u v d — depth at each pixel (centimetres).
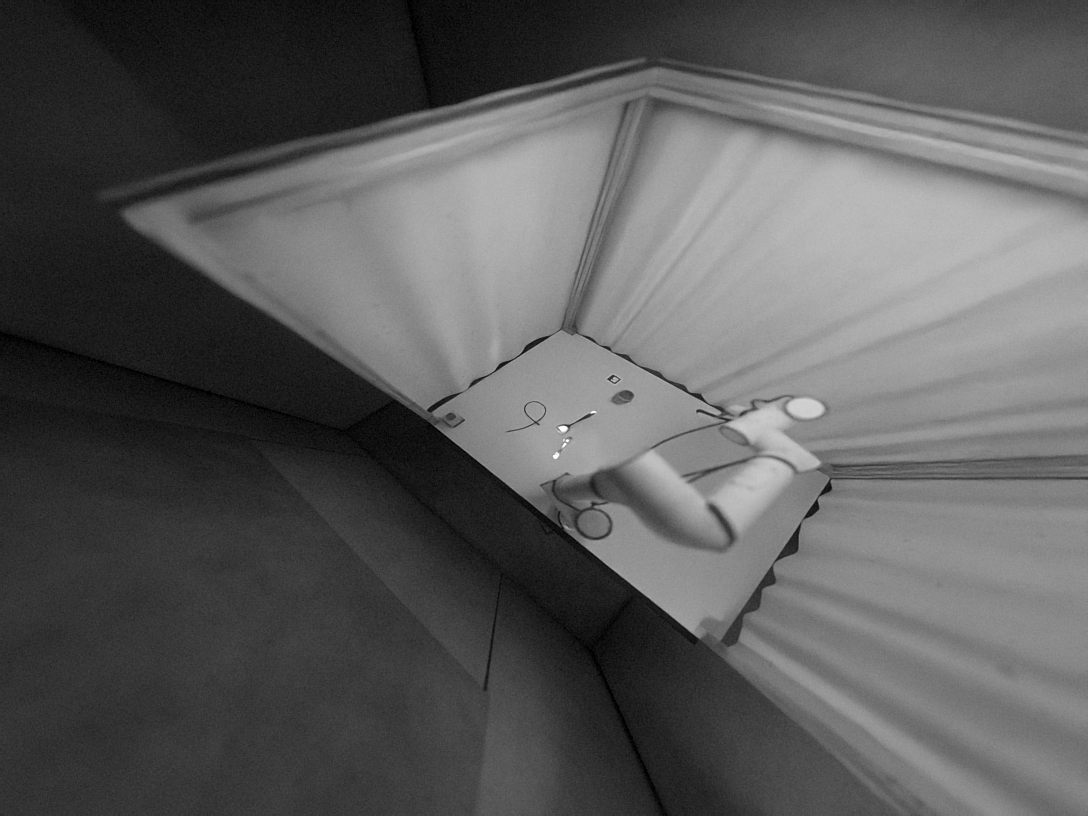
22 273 61.1
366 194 38.7
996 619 49.1
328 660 49.2
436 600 88.1
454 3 62.2
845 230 53.0
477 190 48.9
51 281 64.4
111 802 25.2
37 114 49.5
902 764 44.2
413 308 62.0
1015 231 41.3
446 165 42.6
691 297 83.1
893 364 64.9
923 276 50.5
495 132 39.1
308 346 123.4
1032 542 53.8
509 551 161.2
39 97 48.5
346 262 45.3
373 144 31.5
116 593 38.2
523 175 52.8
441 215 49.1
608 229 82.8
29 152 51.6
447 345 81.5
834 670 57.7
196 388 107.1
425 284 58.1
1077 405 52.0
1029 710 40.1
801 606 72.4
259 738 35.1
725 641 95.8
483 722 59.3
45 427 52.6
